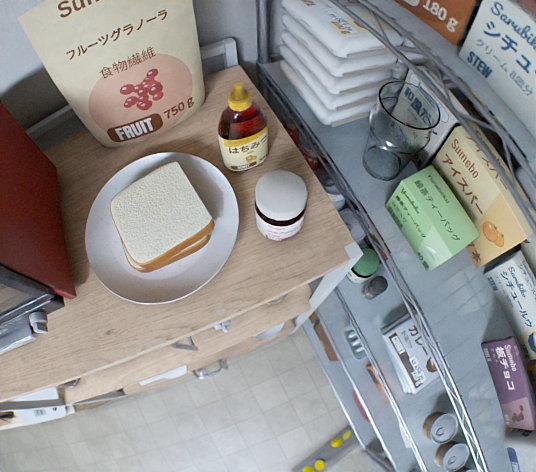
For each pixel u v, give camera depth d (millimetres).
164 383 1232
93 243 407
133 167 449
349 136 637
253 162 448
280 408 1476
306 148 627
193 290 378
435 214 371
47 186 405
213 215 428
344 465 1337
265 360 1573
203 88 492
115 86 380
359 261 672
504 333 745
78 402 748
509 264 354
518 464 258
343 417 1445
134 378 720
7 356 360
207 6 450
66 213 448
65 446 1340
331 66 396
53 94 450
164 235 379
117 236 423
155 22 333
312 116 659
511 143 172
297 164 468
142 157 481
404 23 379
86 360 366
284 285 403
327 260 414
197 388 1519
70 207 452
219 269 387
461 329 977
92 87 367
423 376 614
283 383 1526
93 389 703
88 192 461
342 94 433
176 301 397
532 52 134
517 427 292
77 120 533
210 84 538
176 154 452
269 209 351
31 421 725
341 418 1443
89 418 1427
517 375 297
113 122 433
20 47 331
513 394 305
